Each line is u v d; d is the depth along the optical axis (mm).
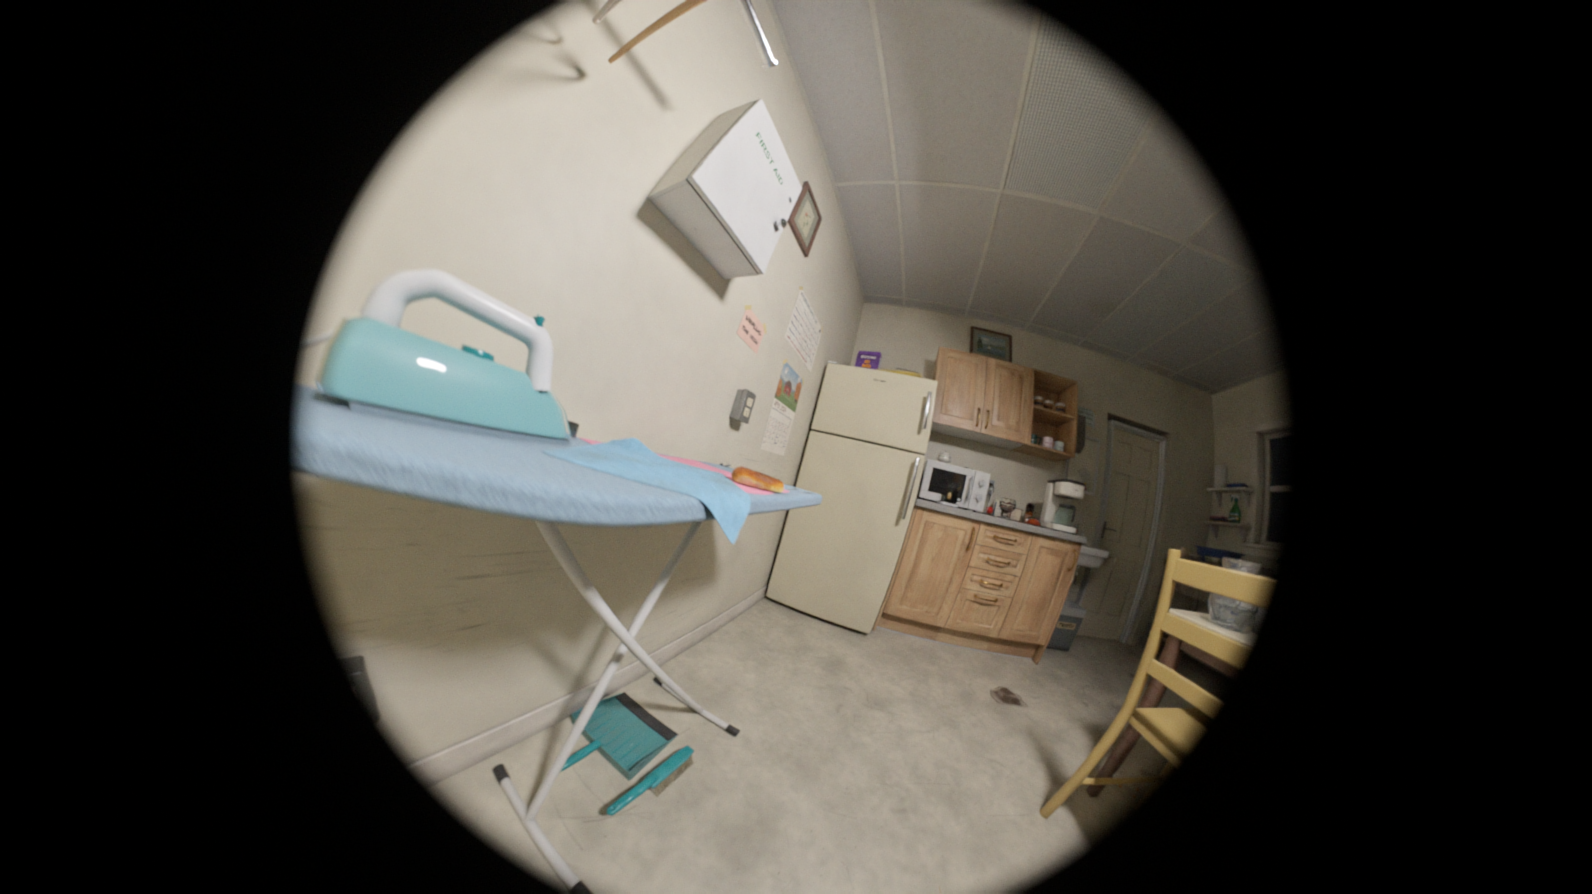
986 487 1536
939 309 2201
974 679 987
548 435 266
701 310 726
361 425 57
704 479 419
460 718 184
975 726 658
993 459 1910
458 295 131
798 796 399
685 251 598
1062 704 671
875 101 670
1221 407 858
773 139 518
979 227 1187
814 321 1492
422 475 77
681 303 651
